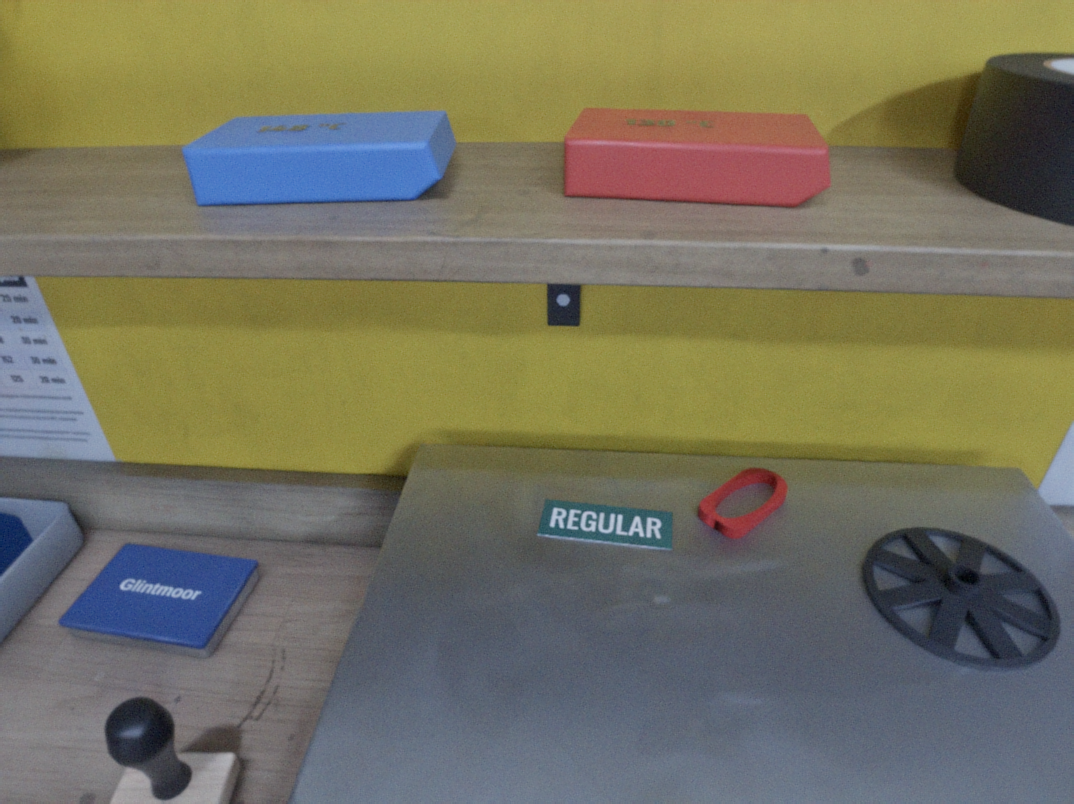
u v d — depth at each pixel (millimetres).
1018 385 423
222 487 511
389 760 278
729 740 282
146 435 515
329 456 509
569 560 368
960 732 281
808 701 295
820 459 469
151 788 353
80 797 372
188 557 501
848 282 241
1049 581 347
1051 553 363
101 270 267
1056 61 281
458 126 367
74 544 523
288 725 409
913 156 332
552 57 344
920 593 336
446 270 253
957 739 278
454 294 424
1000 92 263
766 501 403
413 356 453
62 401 503
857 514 392
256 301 440
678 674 309
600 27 334
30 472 523
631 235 245
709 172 265
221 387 482
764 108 348
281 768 387
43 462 530
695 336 425
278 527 529
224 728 408
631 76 345
